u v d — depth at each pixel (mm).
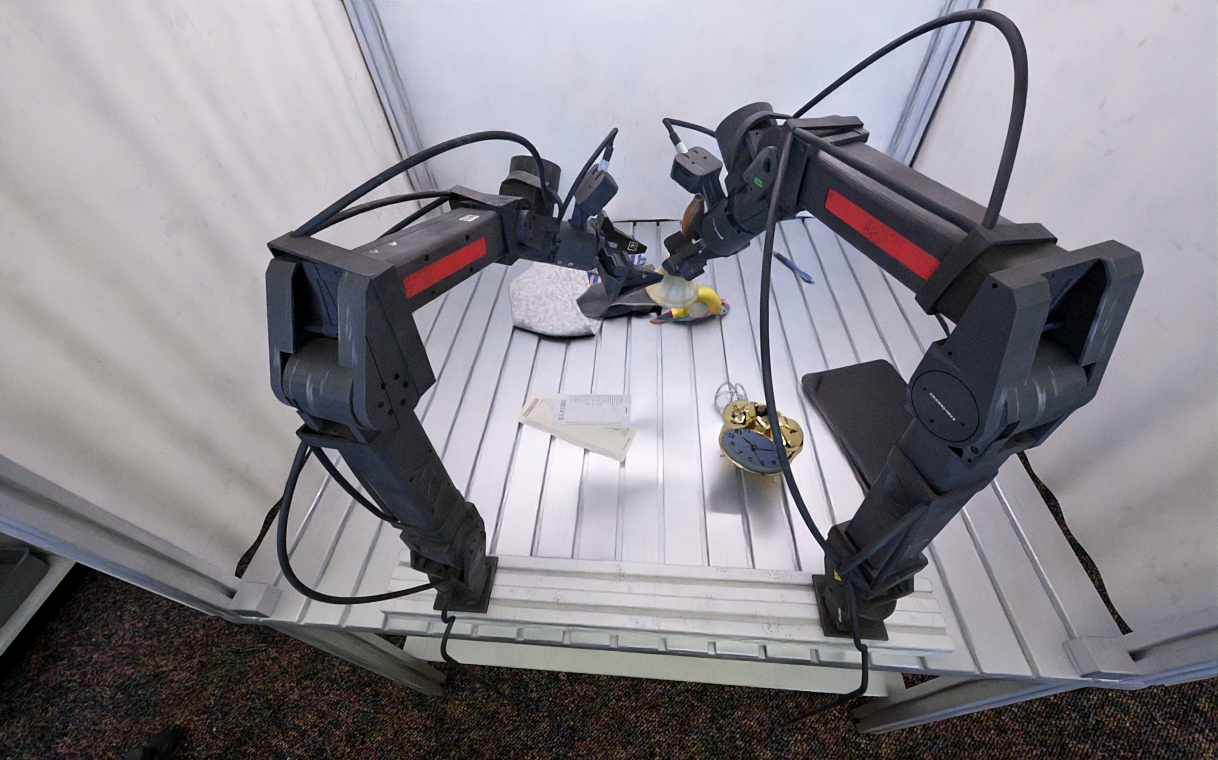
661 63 979
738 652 578
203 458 641
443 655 562
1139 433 563
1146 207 551
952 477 336
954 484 341
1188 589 503
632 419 822
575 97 1038
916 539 411
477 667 1306
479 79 1028
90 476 512
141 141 552
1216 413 485
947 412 302
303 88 817
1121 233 580
